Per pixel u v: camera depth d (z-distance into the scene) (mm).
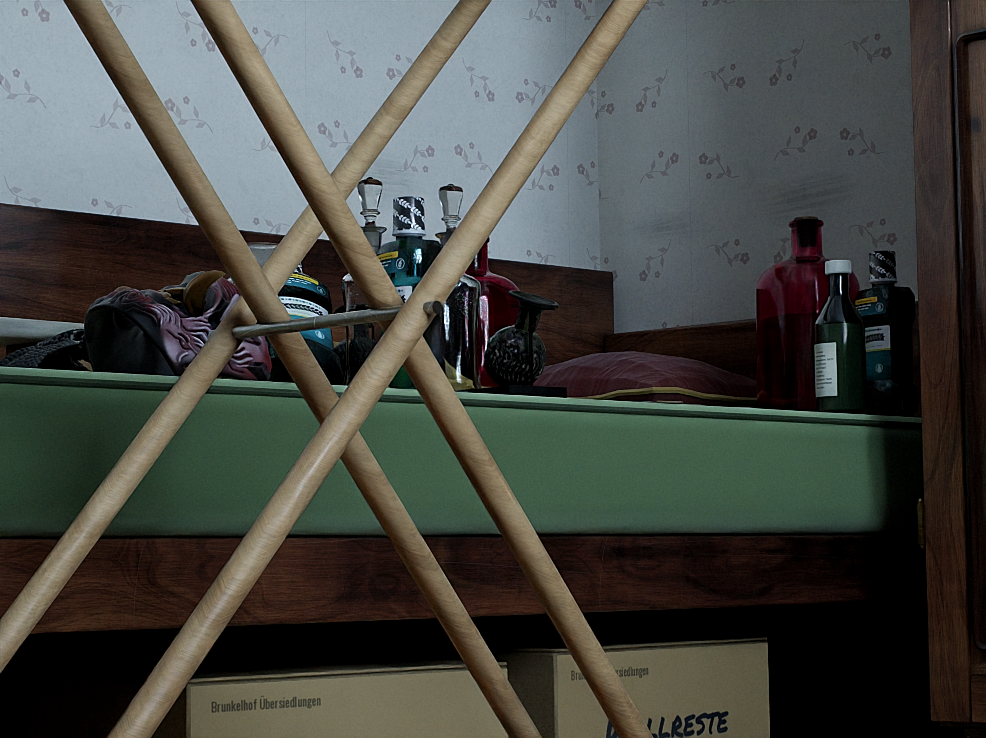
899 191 3236
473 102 3470
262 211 3170
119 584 2001
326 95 3266
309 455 1569
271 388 2124
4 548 1923
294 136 1631
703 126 3501
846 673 3262
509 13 3537
